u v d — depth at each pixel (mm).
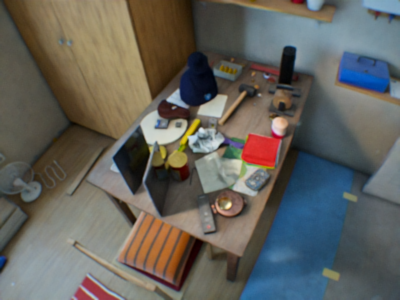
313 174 1988
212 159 1174
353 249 1597
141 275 1221
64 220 1940
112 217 1925
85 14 1298
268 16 1434
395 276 1441
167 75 1665
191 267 1226
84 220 1928
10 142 2040
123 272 836
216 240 998
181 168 1105
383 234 1623
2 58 1731
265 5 1217
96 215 1946
